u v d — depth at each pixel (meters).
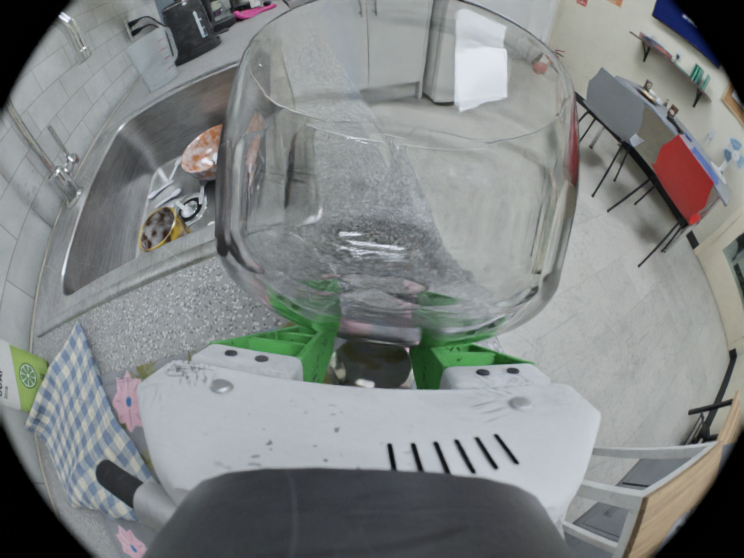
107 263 0.331
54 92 0.192
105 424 0.134
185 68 0.501
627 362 0.951
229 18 0.694
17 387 0.080
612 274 1.178
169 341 0.186
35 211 0.207
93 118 0.368
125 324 0.191
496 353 0.100
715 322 0.924
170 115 0.455
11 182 0.130
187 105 0.459
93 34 0.246
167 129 0.479
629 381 0.904
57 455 0.100
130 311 0.197
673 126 0.843
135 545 0.082
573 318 1.086
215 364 0.073
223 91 0.475
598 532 0.431
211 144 0.511
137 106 0.429
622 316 1.065
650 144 1.424
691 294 1.067
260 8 0.858
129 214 0.420
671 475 0.157
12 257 0.145
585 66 1.718
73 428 0.123
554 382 0.963
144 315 0.195
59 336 0.178
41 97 0.154
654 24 0.635
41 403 0.111
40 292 0.201
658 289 1.114
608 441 0.787
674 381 0.834
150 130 0.455
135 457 0.131
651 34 0.743
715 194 0.848
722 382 0.672
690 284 1.104
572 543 0.471
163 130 0.475
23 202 0.170
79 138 0.326
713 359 0.799
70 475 0.089
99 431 0.130
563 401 0.053
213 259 0.219
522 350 1.040
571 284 1.164
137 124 0.421
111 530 0.080
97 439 0.125
